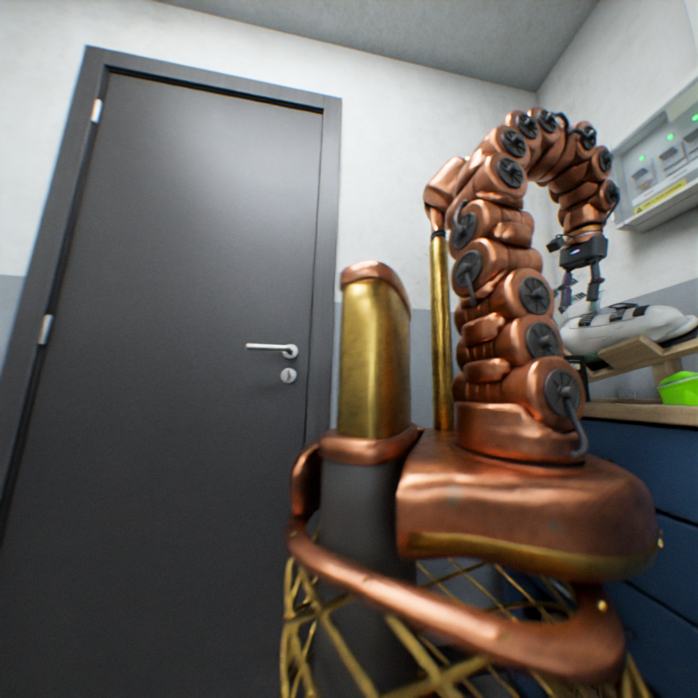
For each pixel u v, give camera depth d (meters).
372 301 0.321
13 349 0.611
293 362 0.729
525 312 0.290
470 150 0.960
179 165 0.768
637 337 0.470
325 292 0.762
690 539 0.321
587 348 0.566
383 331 0.321
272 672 0.605
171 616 0.591
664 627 0.342
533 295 0.293
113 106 0.764
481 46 0.930
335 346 0.754
